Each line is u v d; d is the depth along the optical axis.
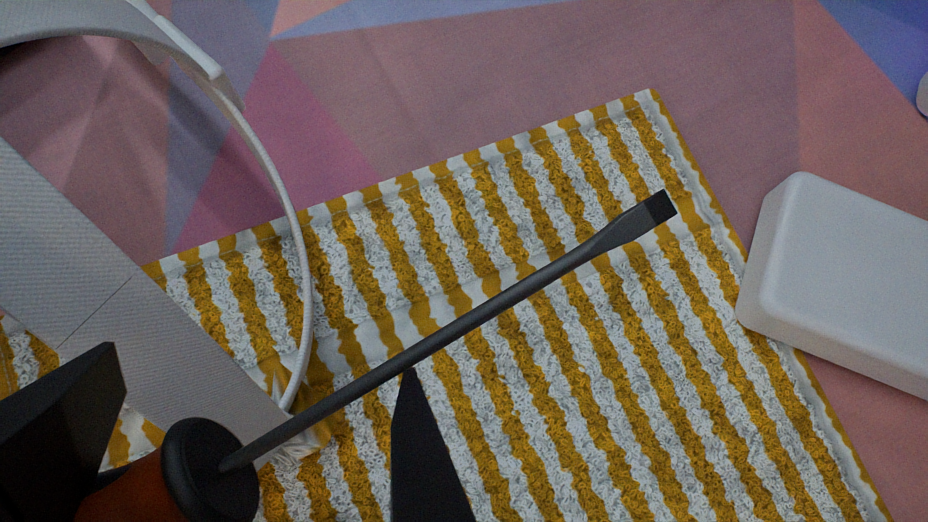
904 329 0.301
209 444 0.109
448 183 0.335
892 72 0.378
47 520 0.099
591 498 0.297
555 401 0.308
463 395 0.306
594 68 0.365
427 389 0.305
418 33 0.363
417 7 0.367
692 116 0.361
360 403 0.301
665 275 0.329
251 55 0.352
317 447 0.285
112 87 0.341
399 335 0.311
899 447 0.318
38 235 0.155
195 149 0.335
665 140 0.350
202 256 0.315
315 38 0.357
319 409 0.104
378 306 0.314
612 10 0.376
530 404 0.307
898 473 0.314
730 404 0.313
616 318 0.321
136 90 0.341
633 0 0.379
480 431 0.302
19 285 0.154
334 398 0.104
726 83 0.368
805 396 0.317
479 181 0.336
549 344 0.315
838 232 0.311
